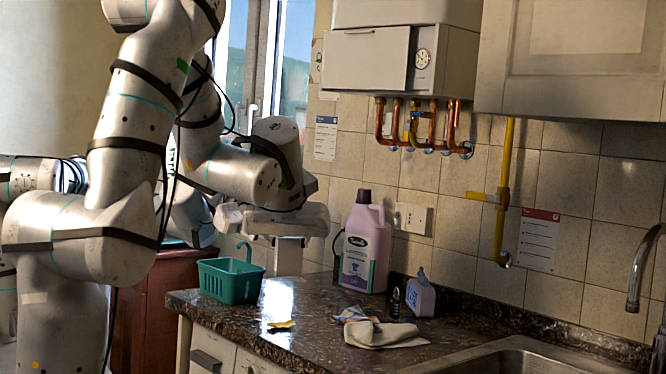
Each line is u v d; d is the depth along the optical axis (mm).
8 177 1481
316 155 2229
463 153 1776
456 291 1797
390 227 1903
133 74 956
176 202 1685
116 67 968
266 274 2438
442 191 1851
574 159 1569
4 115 2974
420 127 1905
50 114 3111
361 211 1902
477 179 1767
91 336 962
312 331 1509
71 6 3113
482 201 1758
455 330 1605
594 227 1536
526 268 1666
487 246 1747
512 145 1646
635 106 1140
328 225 1492
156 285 2486
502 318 1694
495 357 1476
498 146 1720
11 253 954
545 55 1262
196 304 1646
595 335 1518
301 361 1340
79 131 3215
